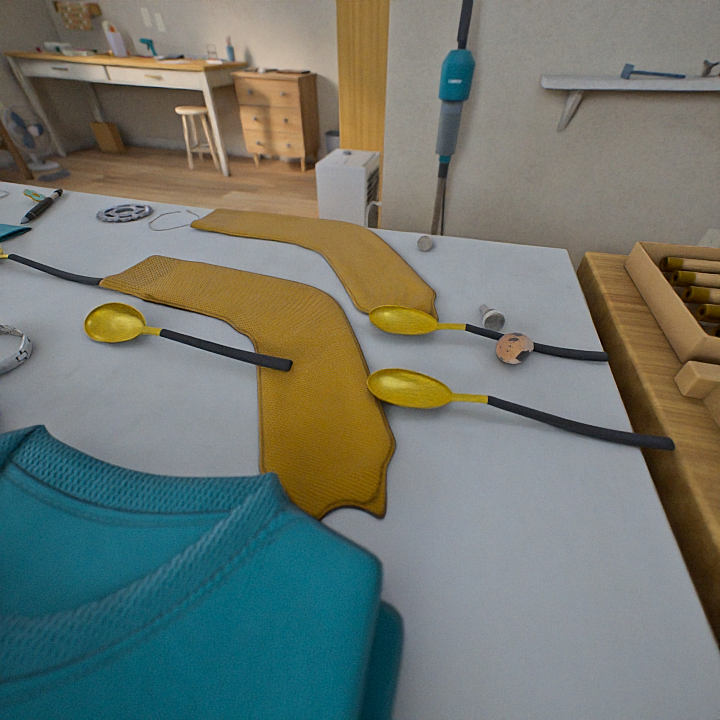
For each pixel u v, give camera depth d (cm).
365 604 13.8
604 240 151.2
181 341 29.5
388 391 27.3
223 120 362.1
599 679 15.7
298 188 305.5
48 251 44.4
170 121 376.1
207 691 12.6
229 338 32.4
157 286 37.9
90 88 371.2
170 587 14.9
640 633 16.9
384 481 21.7
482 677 15.6
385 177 156.2
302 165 333.8
